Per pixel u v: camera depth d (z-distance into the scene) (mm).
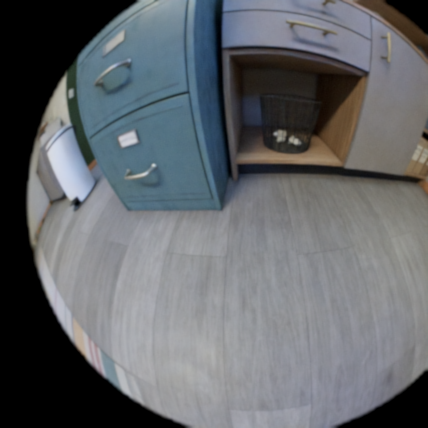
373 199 523
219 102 381
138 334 163
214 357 176
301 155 548
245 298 288
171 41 112
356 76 298
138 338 154
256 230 422
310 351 189
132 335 152
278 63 400
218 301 278
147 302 240
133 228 398
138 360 98
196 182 379
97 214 422
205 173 363
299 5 102
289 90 640
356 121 395
